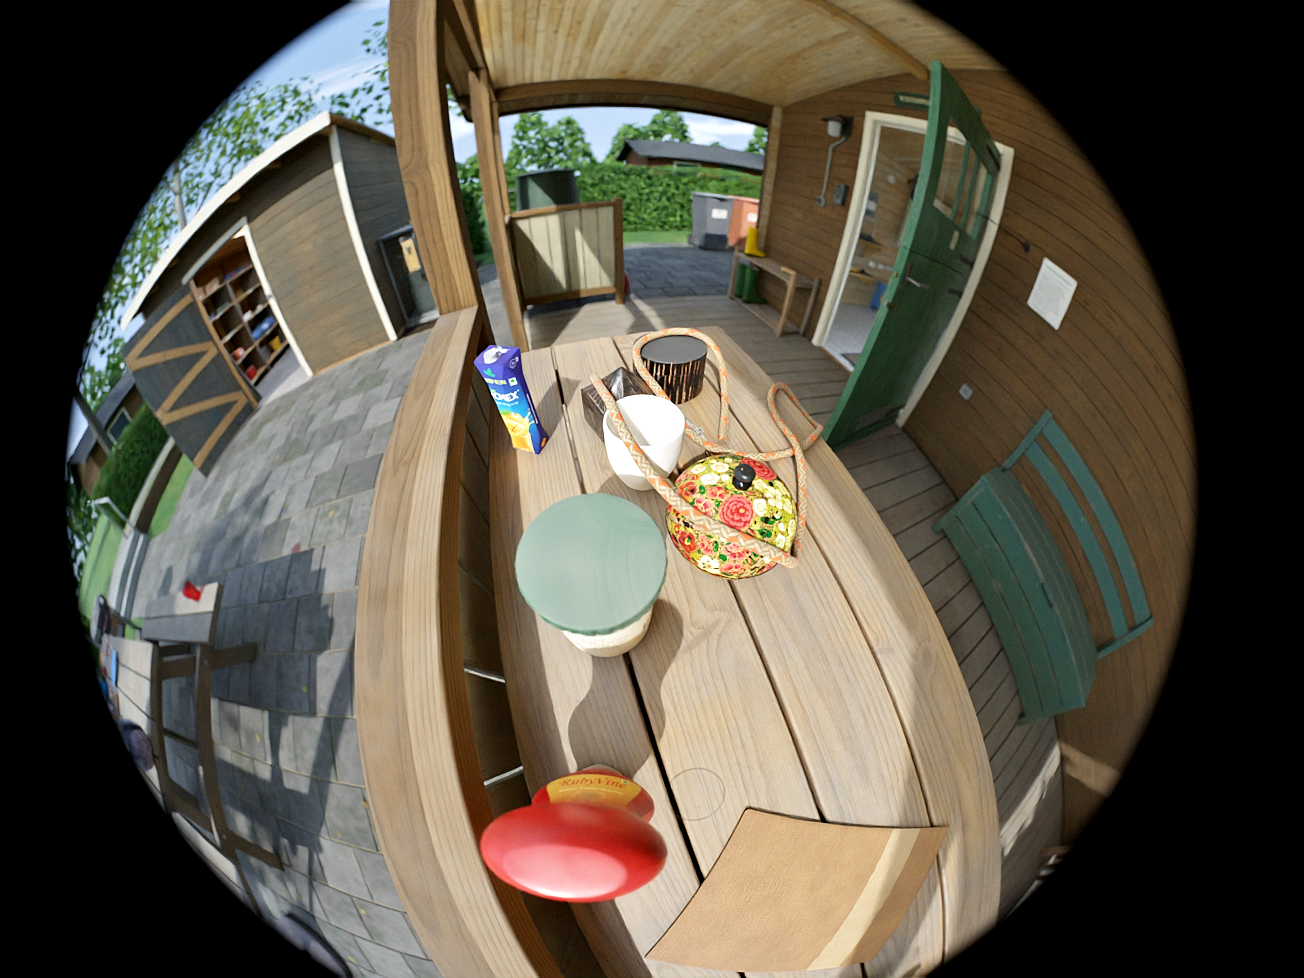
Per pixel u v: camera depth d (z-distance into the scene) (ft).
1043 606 2.083
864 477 5.068
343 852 1.361
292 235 4.254
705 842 0.608
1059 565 2.155
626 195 15.360
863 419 5.002
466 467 1.553
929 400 4.997
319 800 1.772
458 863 0.341
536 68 2.825
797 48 1.693
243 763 1.490
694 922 0.403
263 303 8.435
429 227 1.347
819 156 4.632
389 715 0.539
